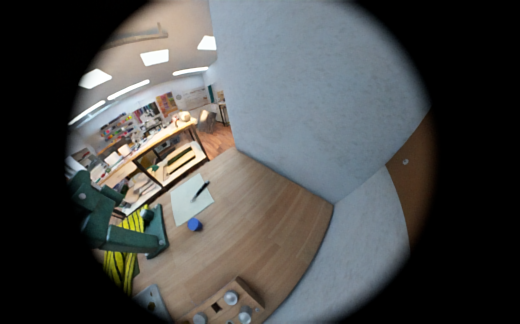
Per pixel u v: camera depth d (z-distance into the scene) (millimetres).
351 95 74
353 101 76
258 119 255
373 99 52
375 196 67
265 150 315
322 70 82
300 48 77
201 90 3596
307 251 116
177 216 191
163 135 847
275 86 158
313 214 179
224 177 307
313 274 70
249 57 141
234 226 184
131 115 1648
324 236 138
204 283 72
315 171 207
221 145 2154
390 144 53
